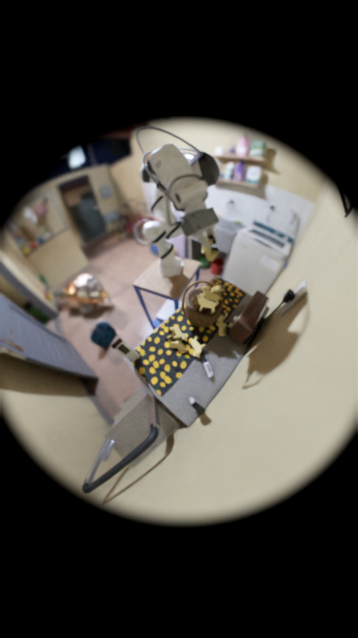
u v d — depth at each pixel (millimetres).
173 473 161
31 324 750
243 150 619
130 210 2803
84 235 2876
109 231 3425
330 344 96
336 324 99
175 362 501
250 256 1192
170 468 188
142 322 1585
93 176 1776
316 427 54
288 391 124
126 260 2357
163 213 549
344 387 52
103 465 451
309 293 226
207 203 1566
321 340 117
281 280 787
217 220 289
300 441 57
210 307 453
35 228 1577
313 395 81
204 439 215
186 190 171
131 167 1601
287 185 720
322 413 58
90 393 1056
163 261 786
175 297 784
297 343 177
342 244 127
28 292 1039
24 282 964
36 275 1439
